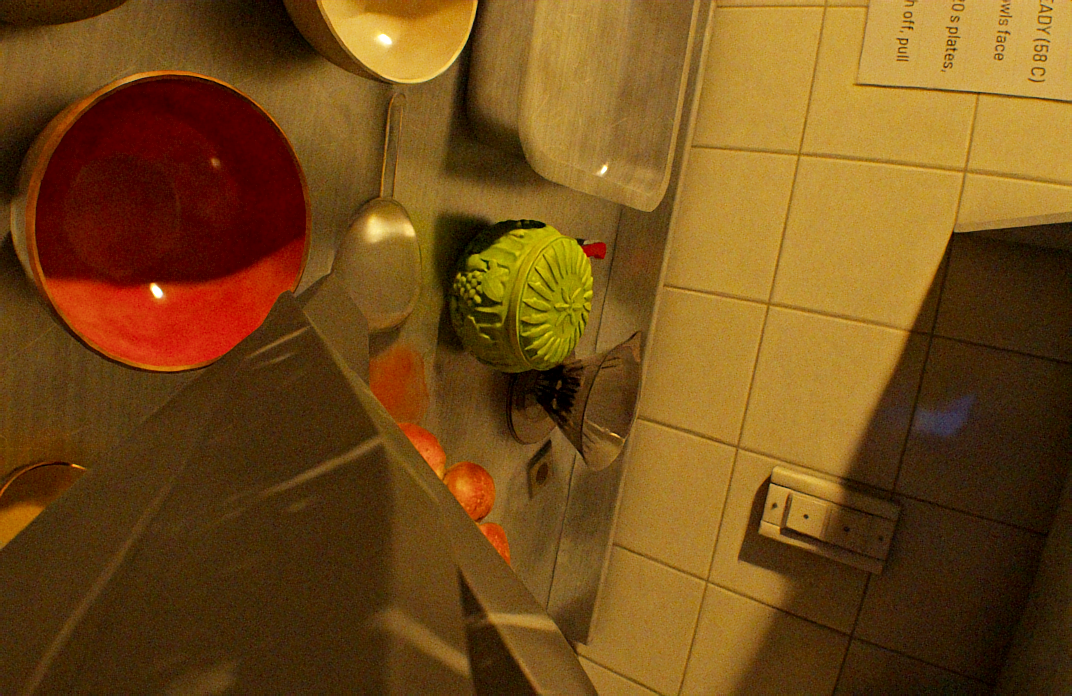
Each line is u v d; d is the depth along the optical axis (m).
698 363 0.666
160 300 0.267
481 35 0.417
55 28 0.222
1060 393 0.503
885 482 0.576
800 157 0.611
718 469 0.656
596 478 0.697
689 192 0.669
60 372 0.253
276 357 0.062
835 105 0.594
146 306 0.262
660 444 0.688
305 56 0.323
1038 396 0.511
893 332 0.572
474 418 0.526
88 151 0.233
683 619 0.677
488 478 0.453
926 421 0.558
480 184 0.469
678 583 0.679
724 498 0.653
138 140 0.248
